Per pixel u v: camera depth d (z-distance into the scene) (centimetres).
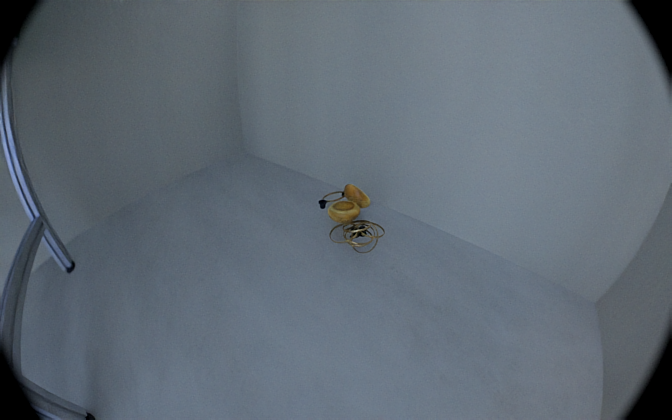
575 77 16.1
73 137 29.4
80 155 34.4
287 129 76.0
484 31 25.6
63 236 31.9
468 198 46.9
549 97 23.3
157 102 55.4
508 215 41.0
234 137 93.9
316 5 43.7
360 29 42.0
